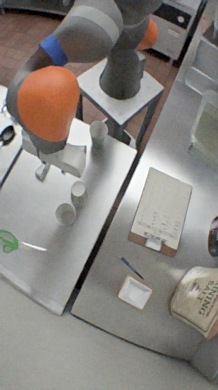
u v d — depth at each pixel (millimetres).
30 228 879
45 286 830
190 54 1216
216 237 864
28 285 815
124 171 971
